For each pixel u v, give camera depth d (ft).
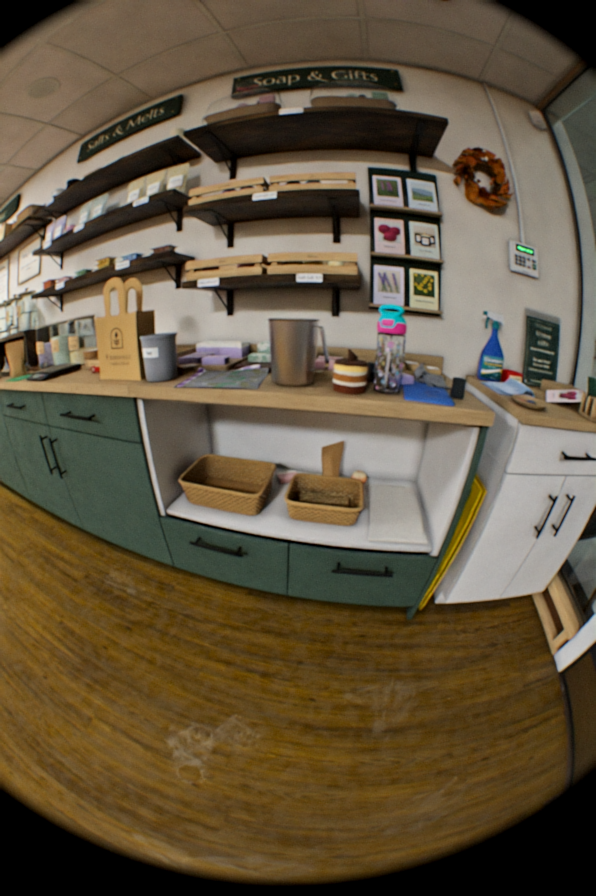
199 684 2.214
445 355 3.432
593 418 1.769
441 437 3.039
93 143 2.986
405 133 2.036
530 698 1.280
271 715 1.914
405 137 2.124
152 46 1.094
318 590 3.122
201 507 3.441
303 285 3.216
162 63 1.615
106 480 3.317
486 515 2.464
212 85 2.429
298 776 1.159
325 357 2.347
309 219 3.212
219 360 3.177
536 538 2.188
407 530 2.964
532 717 0.993
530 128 1.560
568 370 2.937
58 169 3.371
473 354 3.324
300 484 3.744
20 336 4.393
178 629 2.922
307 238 3.314
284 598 3.558
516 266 2.665
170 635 2.811
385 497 3.586
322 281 2.774
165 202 3.023
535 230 2.409
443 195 2.661
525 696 1.351
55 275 4.293
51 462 3.611
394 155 2.591
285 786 1.033
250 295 3.741
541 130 1.468
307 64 2.043
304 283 2.985
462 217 2.711
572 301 2.574
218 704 1.996
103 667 2.096
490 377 3.060
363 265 3.292
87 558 3.782
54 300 4.496
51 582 3.082
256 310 3.797
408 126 1.872
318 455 4.206
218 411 4.324
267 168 3.021
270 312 3.767
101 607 2.967
